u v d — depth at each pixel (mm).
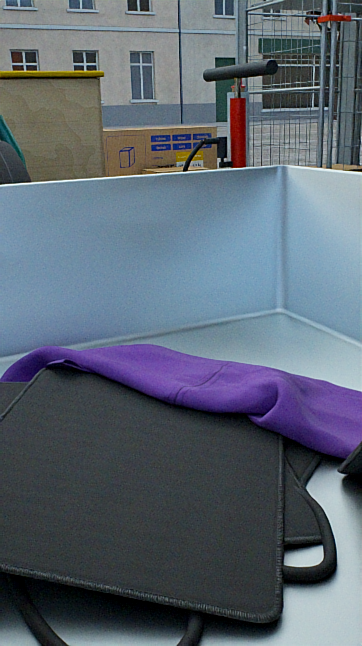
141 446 485
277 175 834
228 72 1386
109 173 3098
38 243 723
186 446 492
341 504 456
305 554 406
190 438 503
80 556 372
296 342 773
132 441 490
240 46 3511
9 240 708
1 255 709
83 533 390
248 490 449
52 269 737
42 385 555
